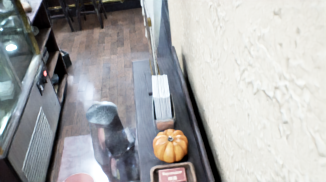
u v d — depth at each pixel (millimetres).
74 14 4321
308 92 239
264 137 353
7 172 1621
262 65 326
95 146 1085
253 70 357
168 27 1666
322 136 228
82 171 1108
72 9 4274
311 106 237
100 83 3017
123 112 2651
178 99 873
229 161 555
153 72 900
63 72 3005
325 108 218
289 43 258
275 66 293
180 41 1039
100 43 3657
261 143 366
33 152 1908
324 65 212
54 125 2385
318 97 225
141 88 929
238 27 389
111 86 2962
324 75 213
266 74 319
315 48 220
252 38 345
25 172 1757
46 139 2172
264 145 357
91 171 1104
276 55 288
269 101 322
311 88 233
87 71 3207
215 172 724
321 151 232
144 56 3337
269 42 299
